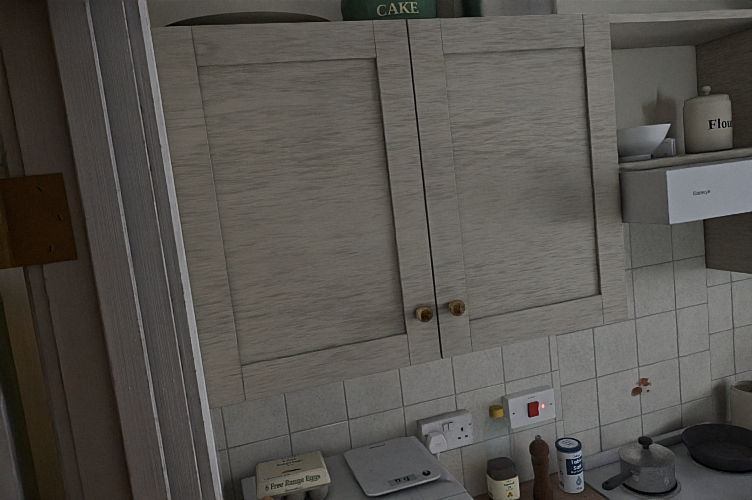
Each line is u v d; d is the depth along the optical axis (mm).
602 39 1280
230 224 1078
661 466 1515
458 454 1600
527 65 1238
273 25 1066
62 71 485
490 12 1267
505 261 1259
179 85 1025
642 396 1777
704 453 1608
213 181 1056
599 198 1310
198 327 1068
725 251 1741
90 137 495
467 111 1204
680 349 1807
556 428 1692
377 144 1152
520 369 1639
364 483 1231
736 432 1735
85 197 498
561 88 1267
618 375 1744
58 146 499
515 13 1254
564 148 1282
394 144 1154
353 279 1159
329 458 1401
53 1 479
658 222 1239
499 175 1239
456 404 1588
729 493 1507
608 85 1294
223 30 1040
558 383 1681
